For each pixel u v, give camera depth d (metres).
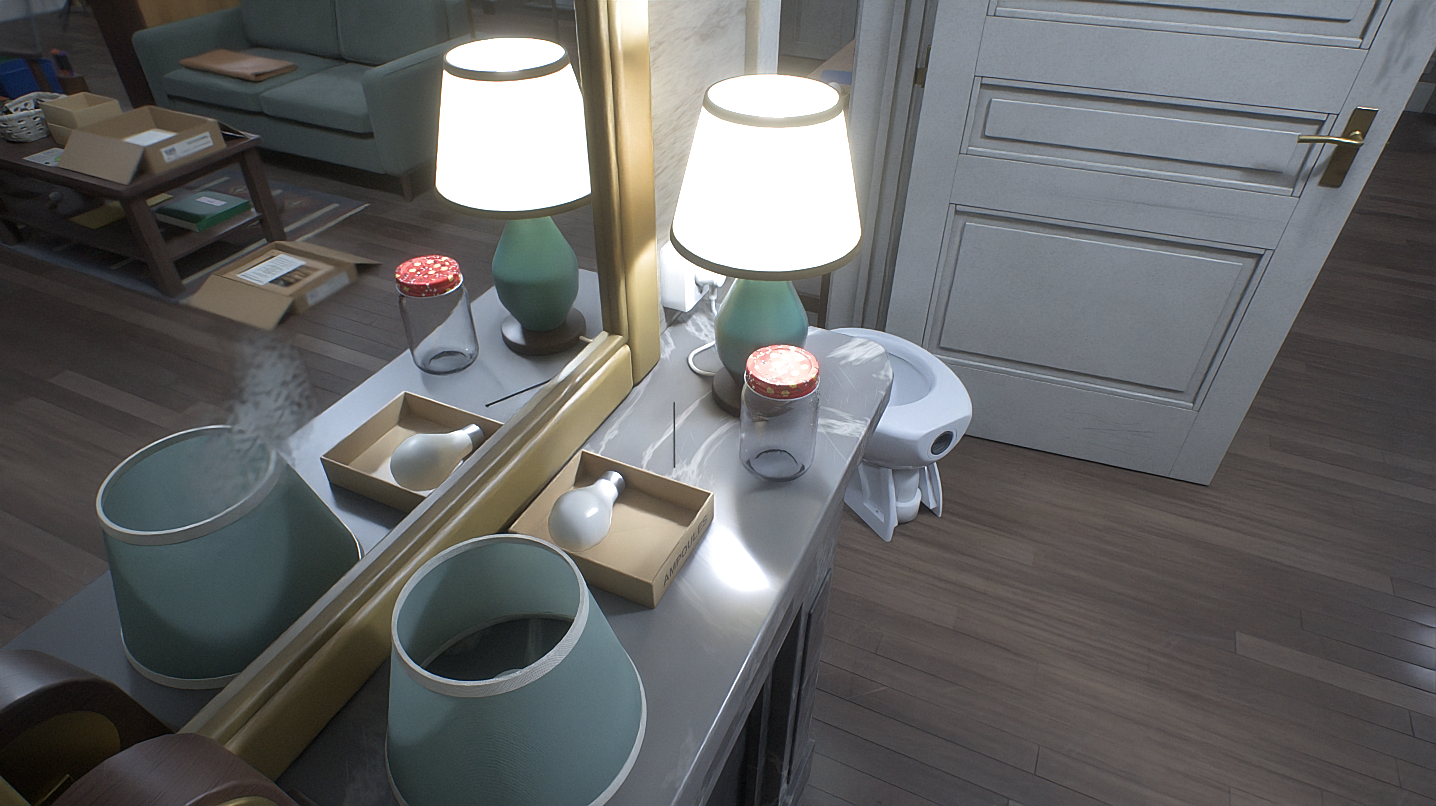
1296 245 1.929
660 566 0.758
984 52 1.907
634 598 0.725
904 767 1.709
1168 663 1.912
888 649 1.937
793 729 1.369
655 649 0.690
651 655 0.686
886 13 1.998
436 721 0.521
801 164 0.731
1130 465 2.421
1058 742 1.755
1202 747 1.748
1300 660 1.921
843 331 2.308
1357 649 1.946
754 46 1.072
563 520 0.734
